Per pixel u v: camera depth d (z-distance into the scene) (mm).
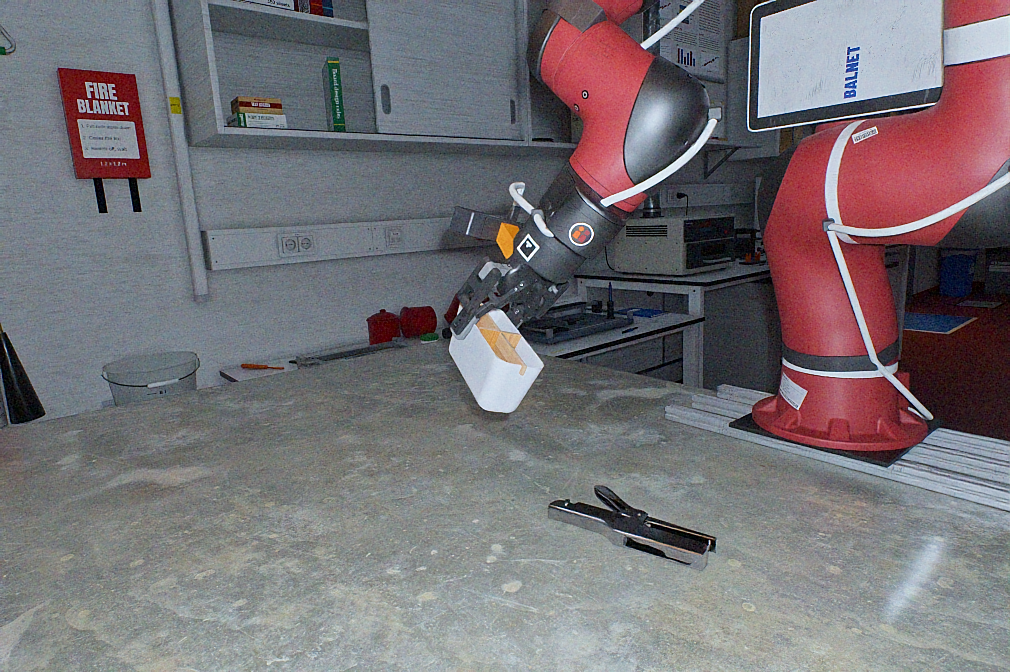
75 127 1740
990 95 524
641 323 2571
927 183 577
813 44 757
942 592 510
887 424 754
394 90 2069
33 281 1760
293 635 497
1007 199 540
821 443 752
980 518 621
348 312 2411
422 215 2579
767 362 3289
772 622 484
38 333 1782
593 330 2382
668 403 1028
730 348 3443
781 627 478
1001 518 619
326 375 1329
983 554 560
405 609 523
